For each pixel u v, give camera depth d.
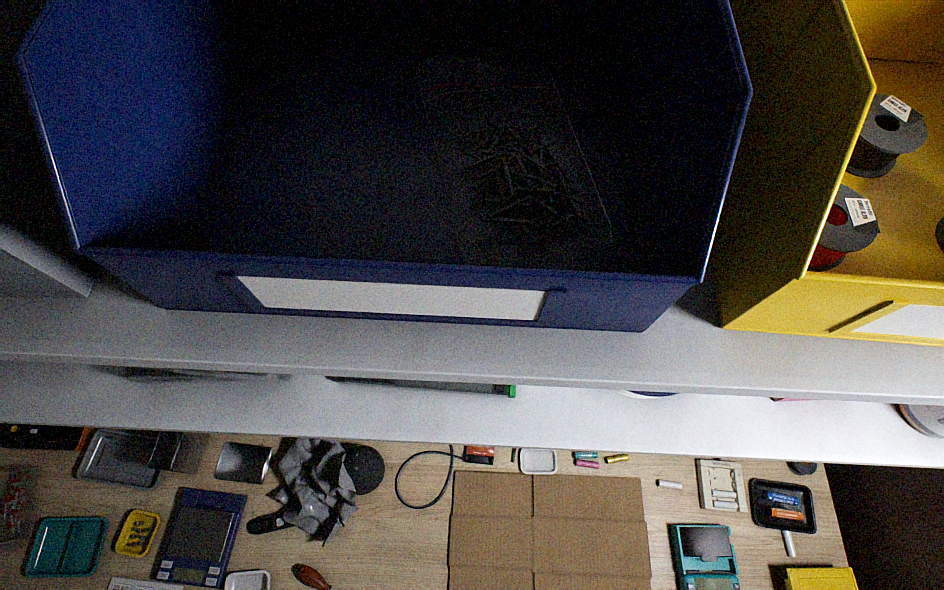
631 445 0.545
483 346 0.275
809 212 0.213
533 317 0.263
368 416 0.552
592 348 0.276
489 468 1.051
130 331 0.274
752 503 1.033
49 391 0.556
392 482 1.035
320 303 0.258
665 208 0.249
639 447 0.544
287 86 0.350
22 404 0.549
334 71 0.357
